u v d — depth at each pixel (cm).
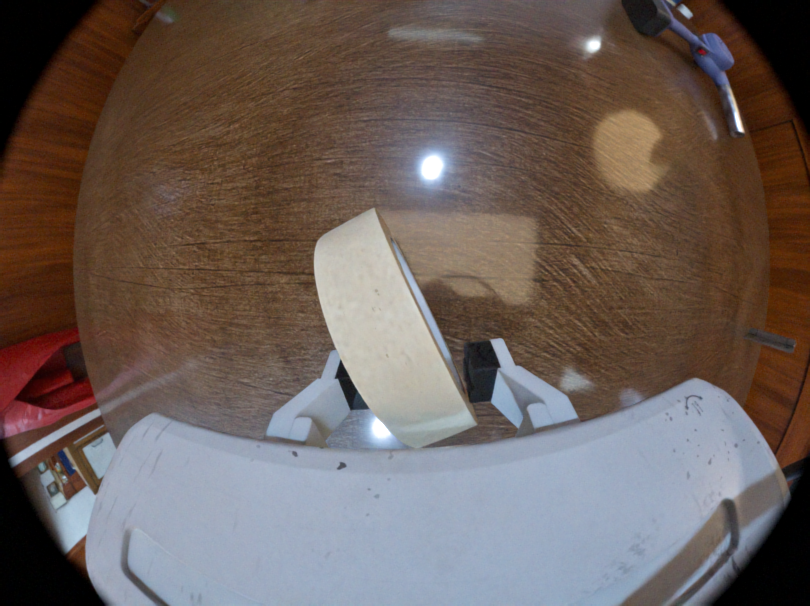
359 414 18.7
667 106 13.6
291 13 14.0
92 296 19.0
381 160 16.3
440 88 15.4
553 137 15.5
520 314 17.3
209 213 17.1
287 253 17.3
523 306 17.2
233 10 13.4
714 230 15.2
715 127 12.7
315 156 16.4
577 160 15.7
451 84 15.3
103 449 61.1
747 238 14.5
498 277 17.0
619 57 13.3
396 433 7.4
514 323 17.4
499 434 18.6
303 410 6.7
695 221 15.4
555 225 16.4
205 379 19.0
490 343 8.8
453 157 16.1
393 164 16.3
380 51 15.0
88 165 16.3
